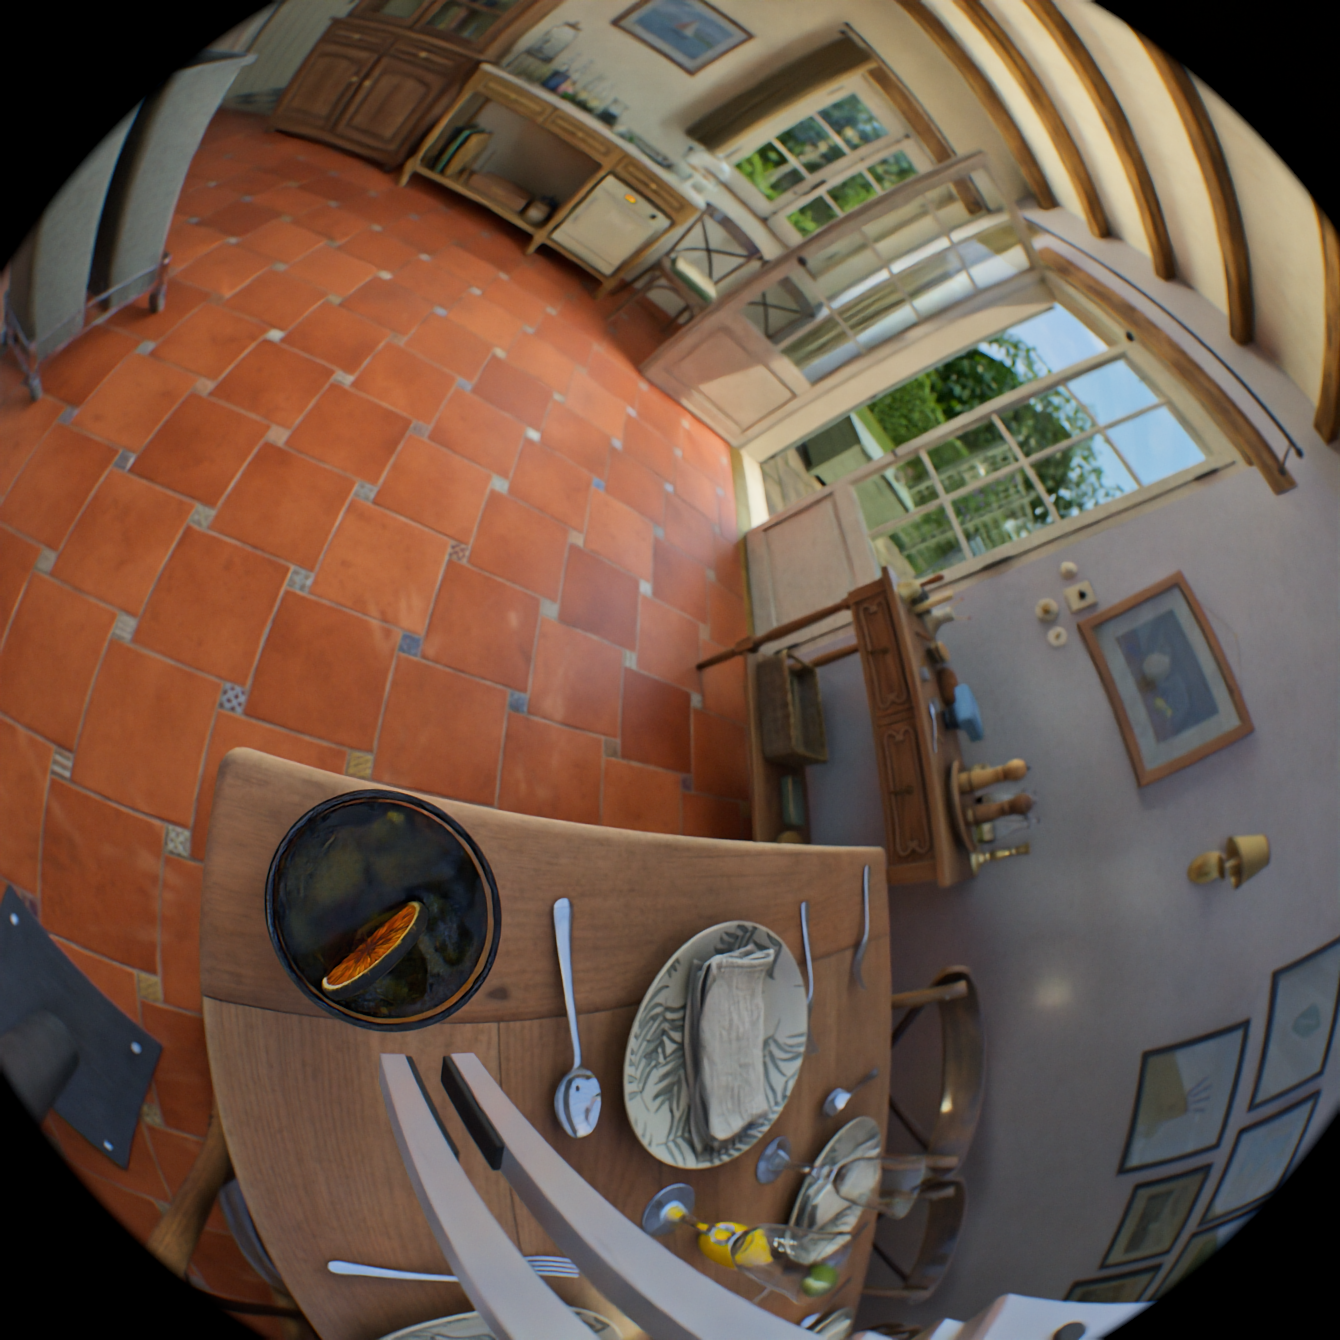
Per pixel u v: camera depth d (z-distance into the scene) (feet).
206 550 2.276
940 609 5.056
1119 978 2.452
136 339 1.541
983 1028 2.222
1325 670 1.510
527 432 5.074
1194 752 2.582
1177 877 2.405
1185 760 2.637
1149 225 2.171
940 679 4.350
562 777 4.102
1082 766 3.453
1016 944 3.330
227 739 2.189
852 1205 1.296
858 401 8.172
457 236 5.107
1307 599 1.737
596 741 4.504
